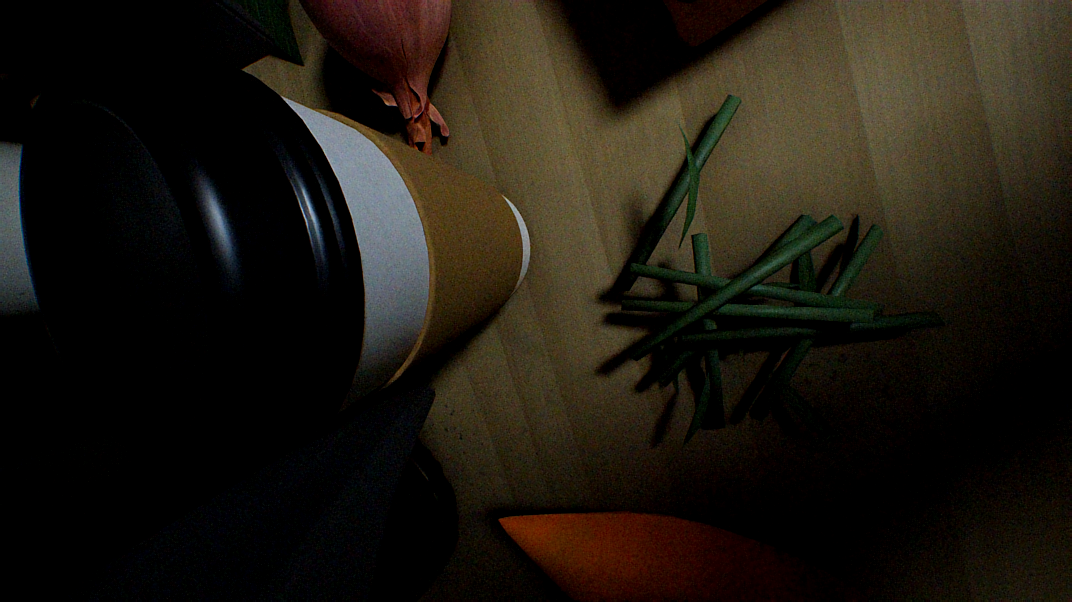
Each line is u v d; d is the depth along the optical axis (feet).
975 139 0.329
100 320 0.221
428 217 0.258
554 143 0.458
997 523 0.365
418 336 0.273
